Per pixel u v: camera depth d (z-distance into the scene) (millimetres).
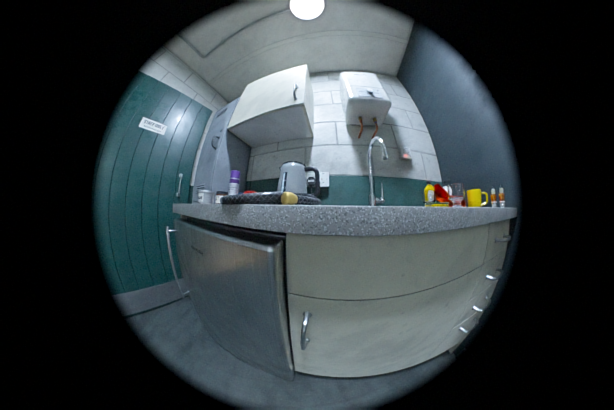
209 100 712
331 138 666
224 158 563
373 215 124
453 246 107
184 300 418
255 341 157
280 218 151
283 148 740
